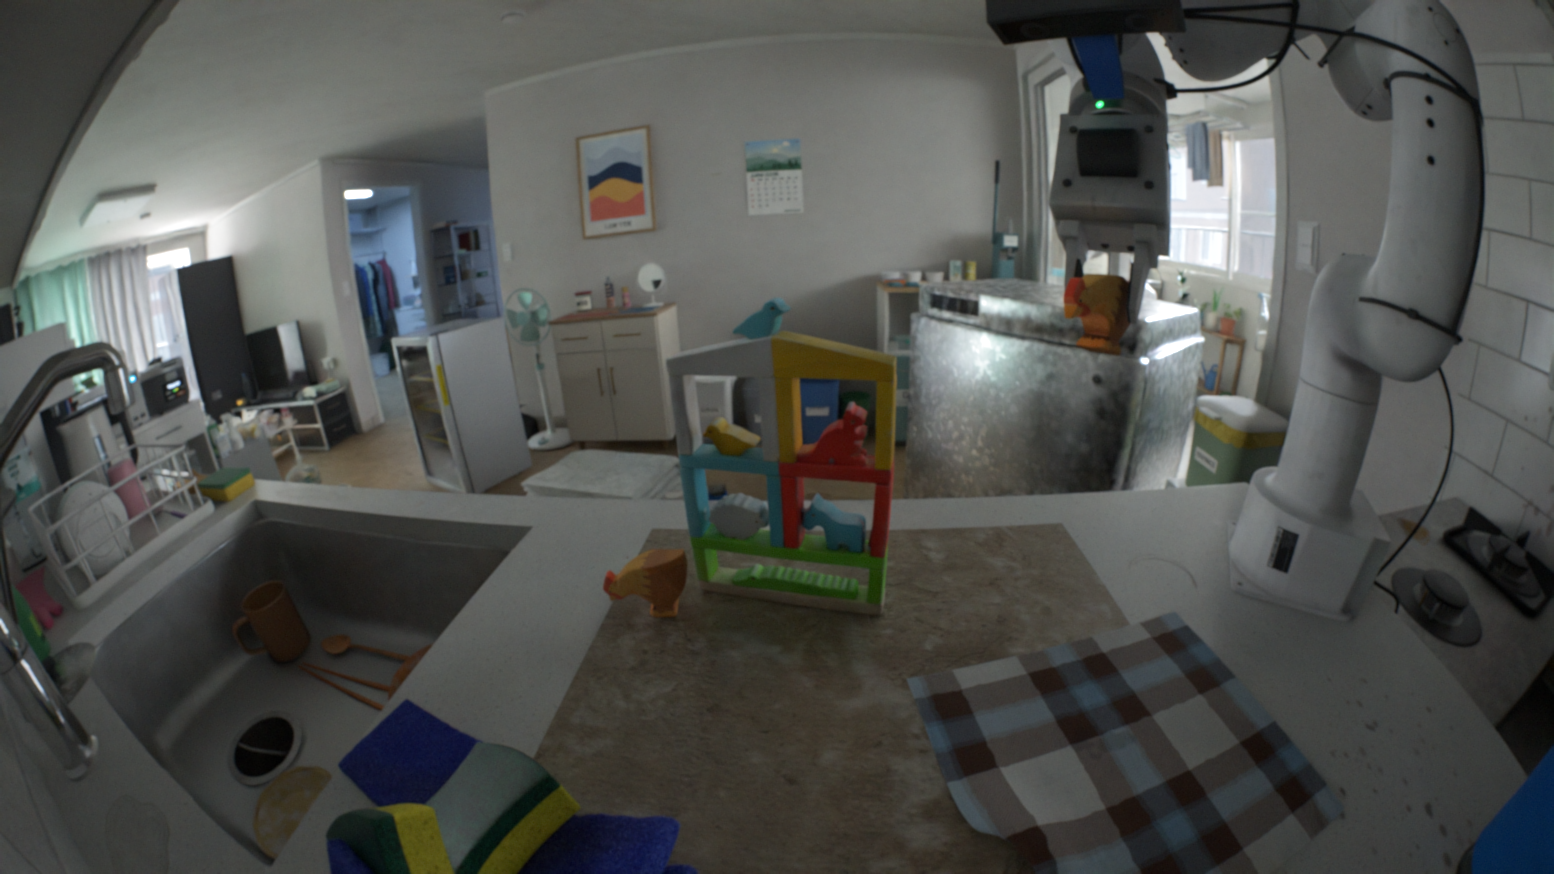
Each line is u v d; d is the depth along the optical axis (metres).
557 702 0.289
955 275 2.668
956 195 2.617
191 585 0.415
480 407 2.423
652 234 2.853
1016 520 0.463
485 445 2.477
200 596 0.428
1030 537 0.432
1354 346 0.204
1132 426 1.037
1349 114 0.492
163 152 1.273
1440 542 0.295
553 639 0.345
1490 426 0.282
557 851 0.171
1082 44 0.233
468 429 2.372
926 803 0.216
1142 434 1.087
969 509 0.490
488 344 2.413
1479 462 0.308
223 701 0.399
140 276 2.255
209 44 0.791
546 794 0.186
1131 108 0.255
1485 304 0.270
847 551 0.350
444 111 2.716
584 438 2.918
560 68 2.475
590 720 0.276
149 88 0.740
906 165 2.586
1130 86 0.249
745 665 0.321
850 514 0.353
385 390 4.930
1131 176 0.246
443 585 0.546
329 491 0.580
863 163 2.607
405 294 5.915
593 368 2.757
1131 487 1.143
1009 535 0.439
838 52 2.378
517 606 0.379
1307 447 0.273
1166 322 1.050
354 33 1.305
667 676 0.313
